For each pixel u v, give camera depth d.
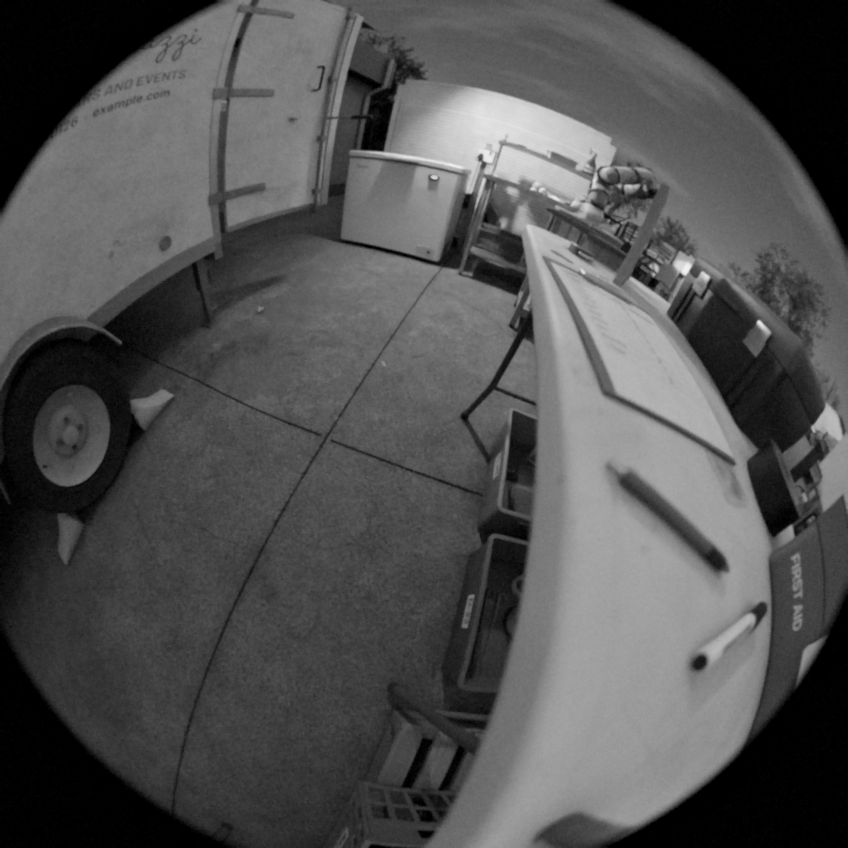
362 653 0.577
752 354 0.207
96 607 0.355
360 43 1.236
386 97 3.584
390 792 0.236
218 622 0.523
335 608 0.640
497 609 0.705
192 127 0.400
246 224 1.007
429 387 1.209
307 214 2.737
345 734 0.411
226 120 0.507
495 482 0.857
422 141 1.903
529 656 0.085
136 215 0.459
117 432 0.613
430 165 1.488
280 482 0.827
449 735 0.237
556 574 0.100
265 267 1.681
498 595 0.727
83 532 0.473
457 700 0.520
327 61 0.540
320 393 1.076
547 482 0.145
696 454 0.160
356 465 0.922
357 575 0.710
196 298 1.349
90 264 0.378
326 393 1.082
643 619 0.079
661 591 0.088
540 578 0.110
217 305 1.328
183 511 0.679
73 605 0.294
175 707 0.292
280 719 0.397
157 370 0.970
